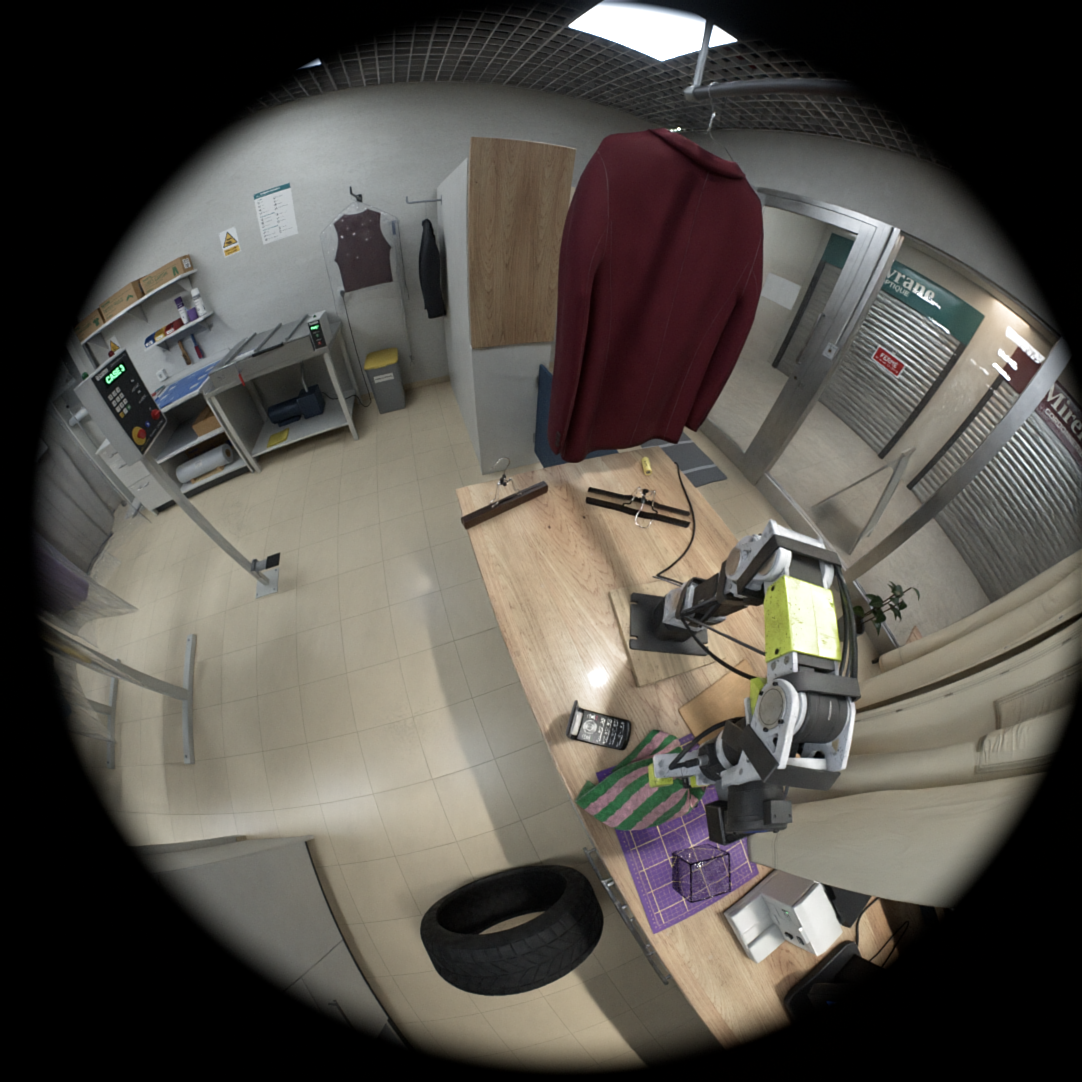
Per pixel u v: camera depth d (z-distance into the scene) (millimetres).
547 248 1101
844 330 1309
